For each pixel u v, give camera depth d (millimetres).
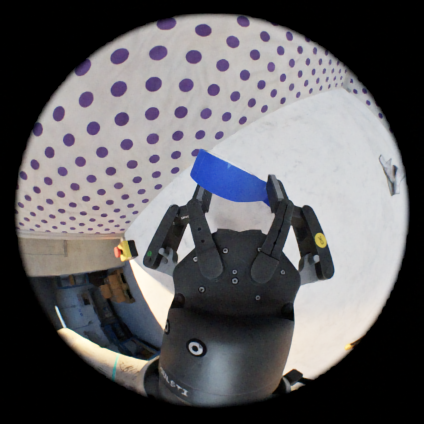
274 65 79
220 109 172
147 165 219
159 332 1248
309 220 64
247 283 52
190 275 61
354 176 115
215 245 70
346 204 128
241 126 233
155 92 96
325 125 144
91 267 1059
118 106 83
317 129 157
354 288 81
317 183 163
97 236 295
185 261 67
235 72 99
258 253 58
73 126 51
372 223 82
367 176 91
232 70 94
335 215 141
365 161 90
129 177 216
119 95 69
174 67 69
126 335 2073
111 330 1592
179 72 80
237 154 241
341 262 120
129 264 1626
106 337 1297
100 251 1364
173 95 114
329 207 149
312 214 66
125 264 1704
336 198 142
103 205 227
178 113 149
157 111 127
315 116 155
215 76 102
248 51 56
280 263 54
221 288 53
